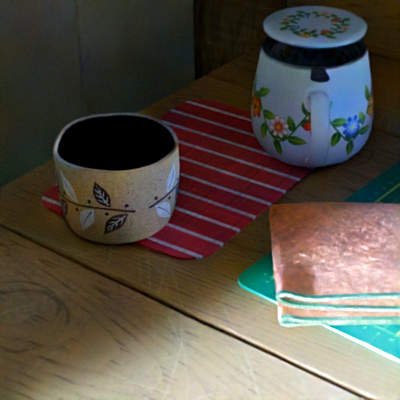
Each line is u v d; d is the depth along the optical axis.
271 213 0.811
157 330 0.714
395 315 0.711
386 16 1.051
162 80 1.249
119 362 0.687
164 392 0.662
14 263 0.781
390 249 0.768
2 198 0.858
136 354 0.693
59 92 1.120
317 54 0.910
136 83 1.214
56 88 1.114
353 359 0.686
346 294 0.724
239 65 1.063
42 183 0.876
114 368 0.682
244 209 0.834
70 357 0.692
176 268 0.774
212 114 0.970
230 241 0.802
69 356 0.692
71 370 0.681
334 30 0.840
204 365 0.683
